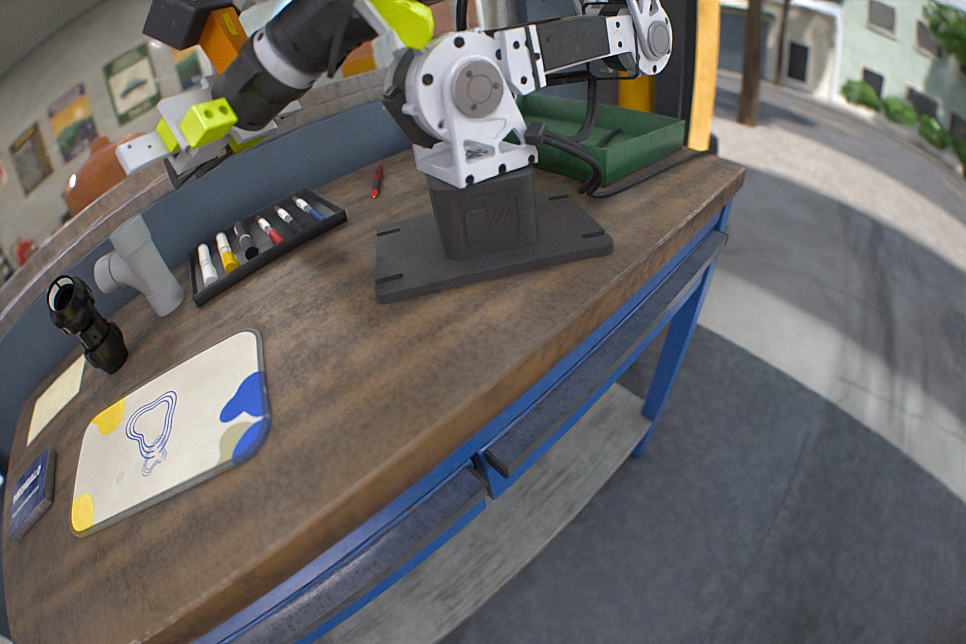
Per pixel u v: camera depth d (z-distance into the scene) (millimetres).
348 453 201
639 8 251
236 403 229
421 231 358
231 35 156
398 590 685
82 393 255
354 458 198
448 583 694
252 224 471
